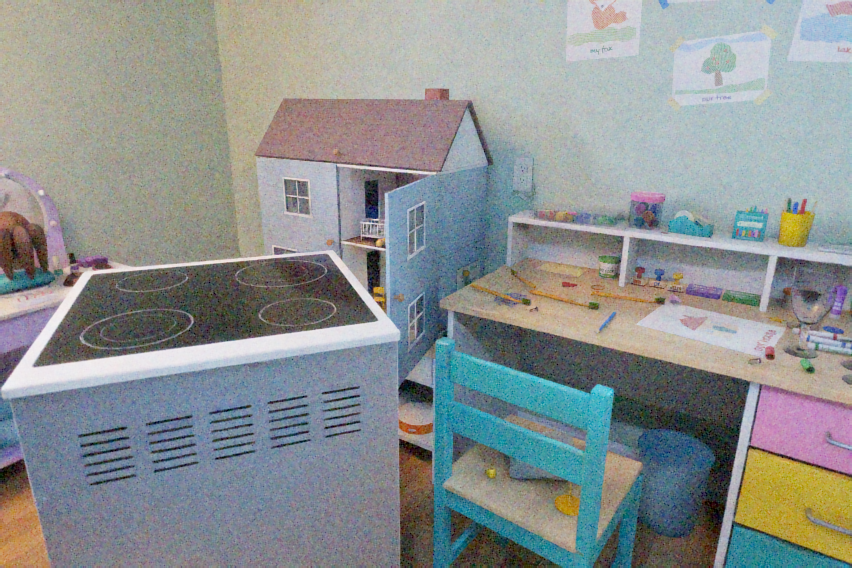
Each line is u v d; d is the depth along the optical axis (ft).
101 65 7.113
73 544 3.035
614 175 5.715
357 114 6.265
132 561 3.183
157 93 7.773
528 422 4.913
